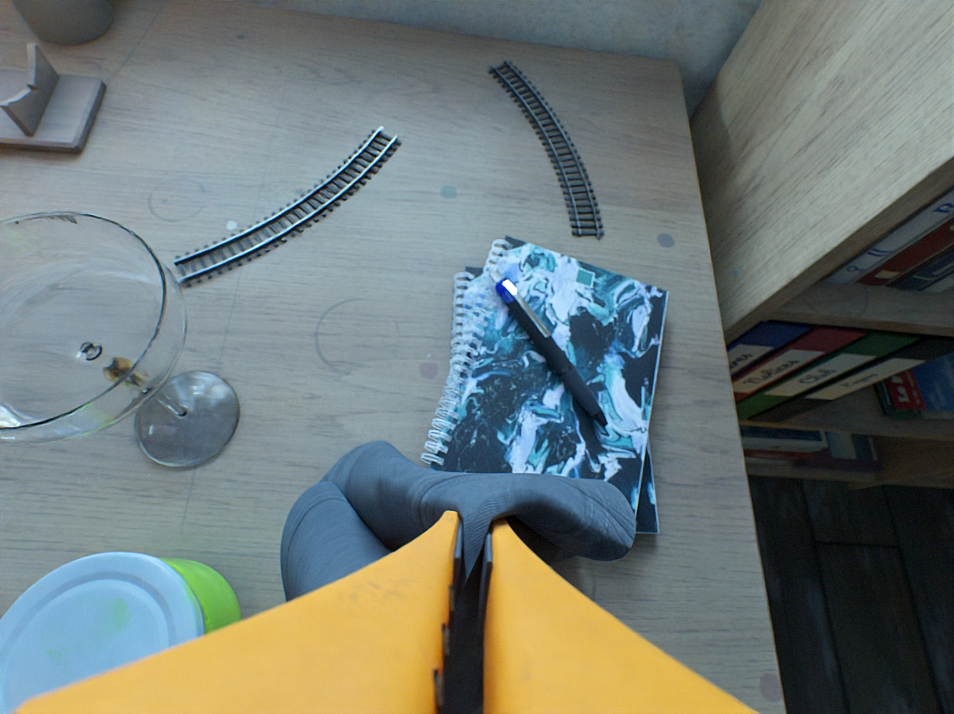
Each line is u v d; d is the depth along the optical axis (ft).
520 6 1.803
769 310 1.592
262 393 1.235
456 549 0.309
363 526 0.745
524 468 1.147
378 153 1.562
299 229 1.417
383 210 1.482
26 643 0.789
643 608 1.139
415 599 0.236
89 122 1.468
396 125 1.614
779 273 1.483
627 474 1.181
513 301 1.260
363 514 0.761
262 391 1.237
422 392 1.280
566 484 0.469
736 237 1.713
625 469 1.185
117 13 1.672
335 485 0.871
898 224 1.422
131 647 0.799
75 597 0.818
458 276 1.371
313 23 1.753
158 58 1.616
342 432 1.219
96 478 1.122
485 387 1.207
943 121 1.028
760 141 1.626
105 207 1.387
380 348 1.314
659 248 1.536
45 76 1.439
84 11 1.549
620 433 1.217
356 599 0.229
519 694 0.183
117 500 1.110
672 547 1.198
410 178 1.538
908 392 2.791
